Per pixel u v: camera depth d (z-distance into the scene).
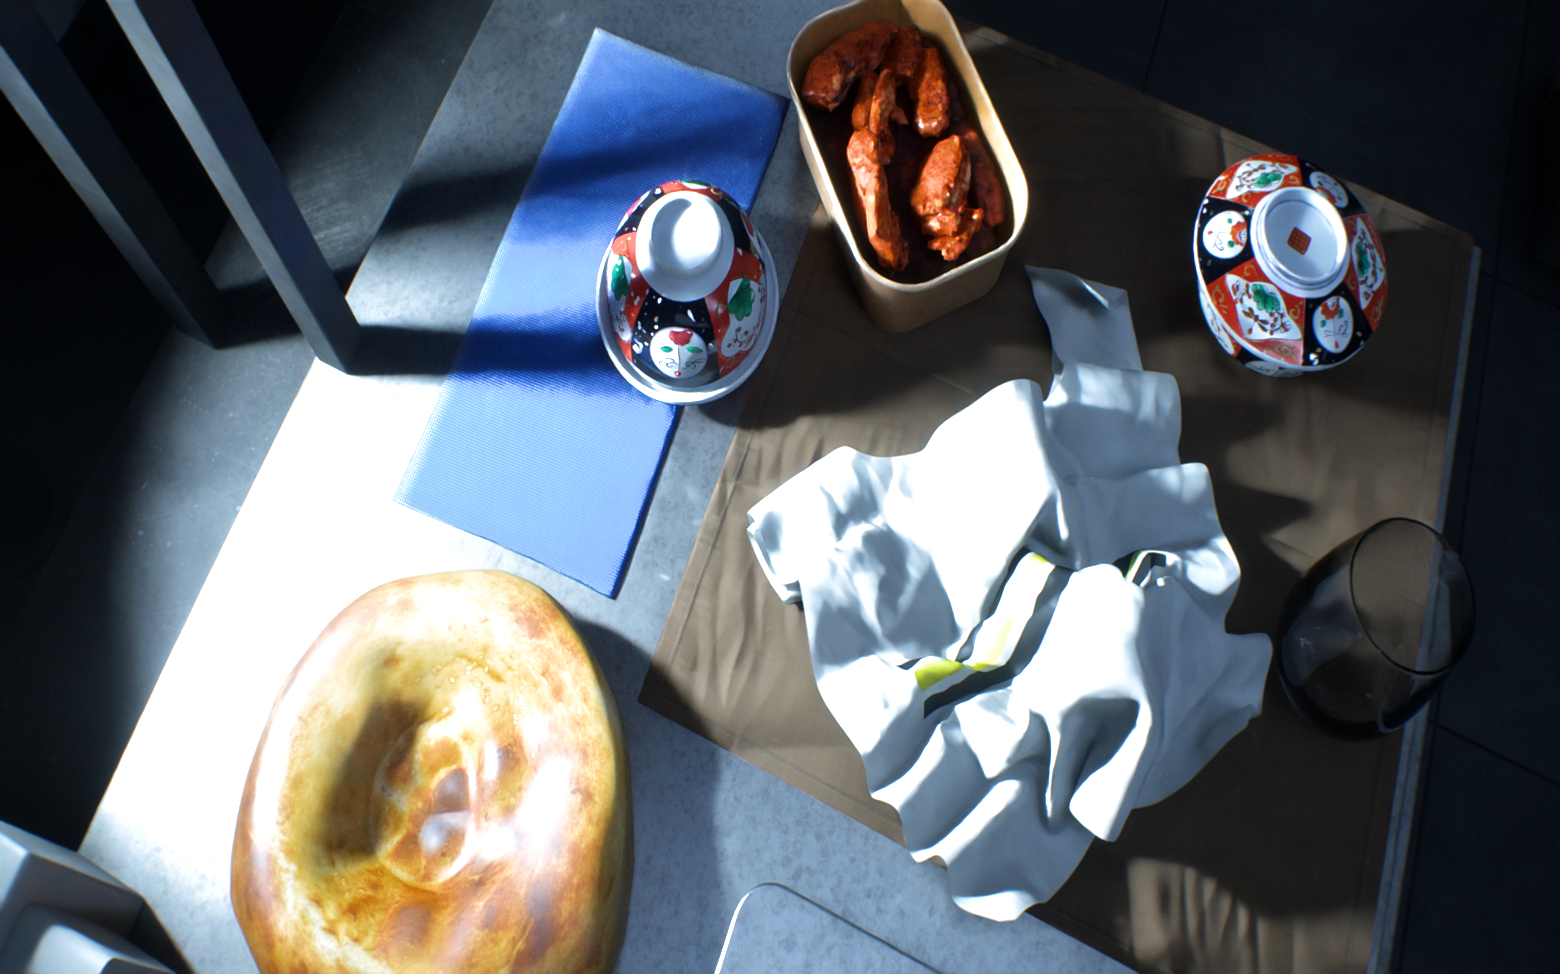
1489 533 1.633
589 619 0.673
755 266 0.678
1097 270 0.738
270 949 0.572
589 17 0.812
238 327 0.819
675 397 0.688
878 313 0.714
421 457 0.704
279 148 0.867
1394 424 0.700
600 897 0.588
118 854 0.636
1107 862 0.623
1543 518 1.639
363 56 0.892
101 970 0.522
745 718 0.652
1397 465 0.692
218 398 0.801
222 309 0.807
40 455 1.723
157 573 0.761
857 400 0.712
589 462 0.701
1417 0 1.938
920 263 0.710
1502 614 1.595
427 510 0.693
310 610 0.678
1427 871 1.489
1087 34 1.925
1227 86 1.887
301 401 0.722
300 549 0.691
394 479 0.704
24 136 1.913
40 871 0.537
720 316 0.664
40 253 1.837
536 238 0.751
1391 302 0.727
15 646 0.747
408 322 0.738
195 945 0.620
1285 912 0.612
